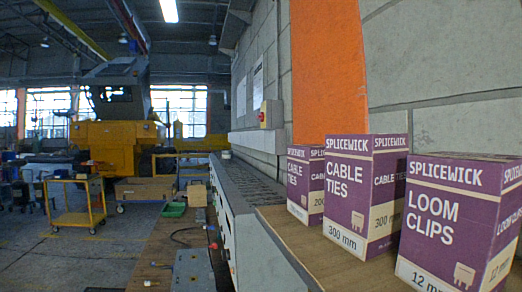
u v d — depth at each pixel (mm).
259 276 526
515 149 165
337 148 270
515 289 106
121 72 4381
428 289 139
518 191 106
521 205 110
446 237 133
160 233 1238
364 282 178
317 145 369
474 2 193
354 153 241
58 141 13954
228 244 657
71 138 4162
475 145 215
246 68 1595
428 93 285
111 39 15413
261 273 528
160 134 5321
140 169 4803
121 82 4346
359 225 227
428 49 277
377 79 391
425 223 155
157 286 732
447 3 232
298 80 738
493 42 181
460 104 235
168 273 835
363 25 415
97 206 3711
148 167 4880
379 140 218
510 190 101
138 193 3601
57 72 13821
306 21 665
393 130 357
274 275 540
